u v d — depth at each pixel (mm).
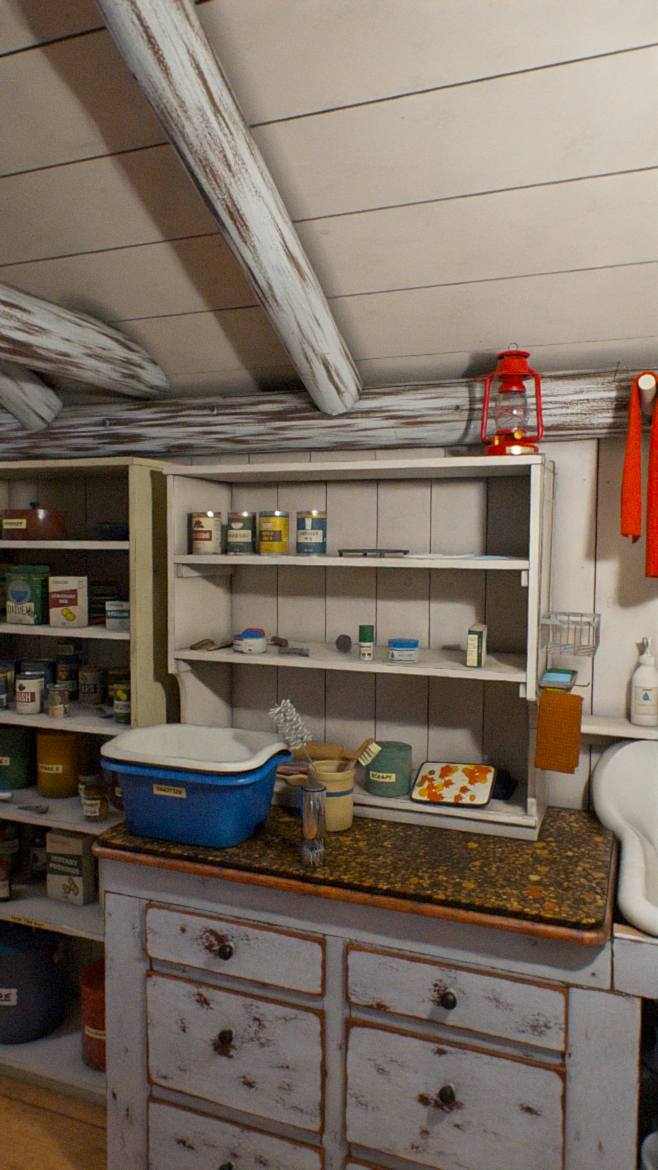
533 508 1768
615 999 1488
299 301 1788
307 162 1598
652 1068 1524
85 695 2475
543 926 1488
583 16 1263
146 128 1589
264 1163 1770
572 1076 1525
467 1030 1584
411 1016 1625
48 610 2347
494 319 1908
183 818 1812
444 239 1715
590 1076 1513
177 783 1801
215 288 1976
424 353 2064
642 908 1508
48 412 2448
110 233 1867
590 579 2048
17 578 2325
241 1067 1777
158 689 2241
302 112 1499
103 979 2376
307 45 1381
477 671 1830
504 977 1551
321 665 1969
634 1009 1477
